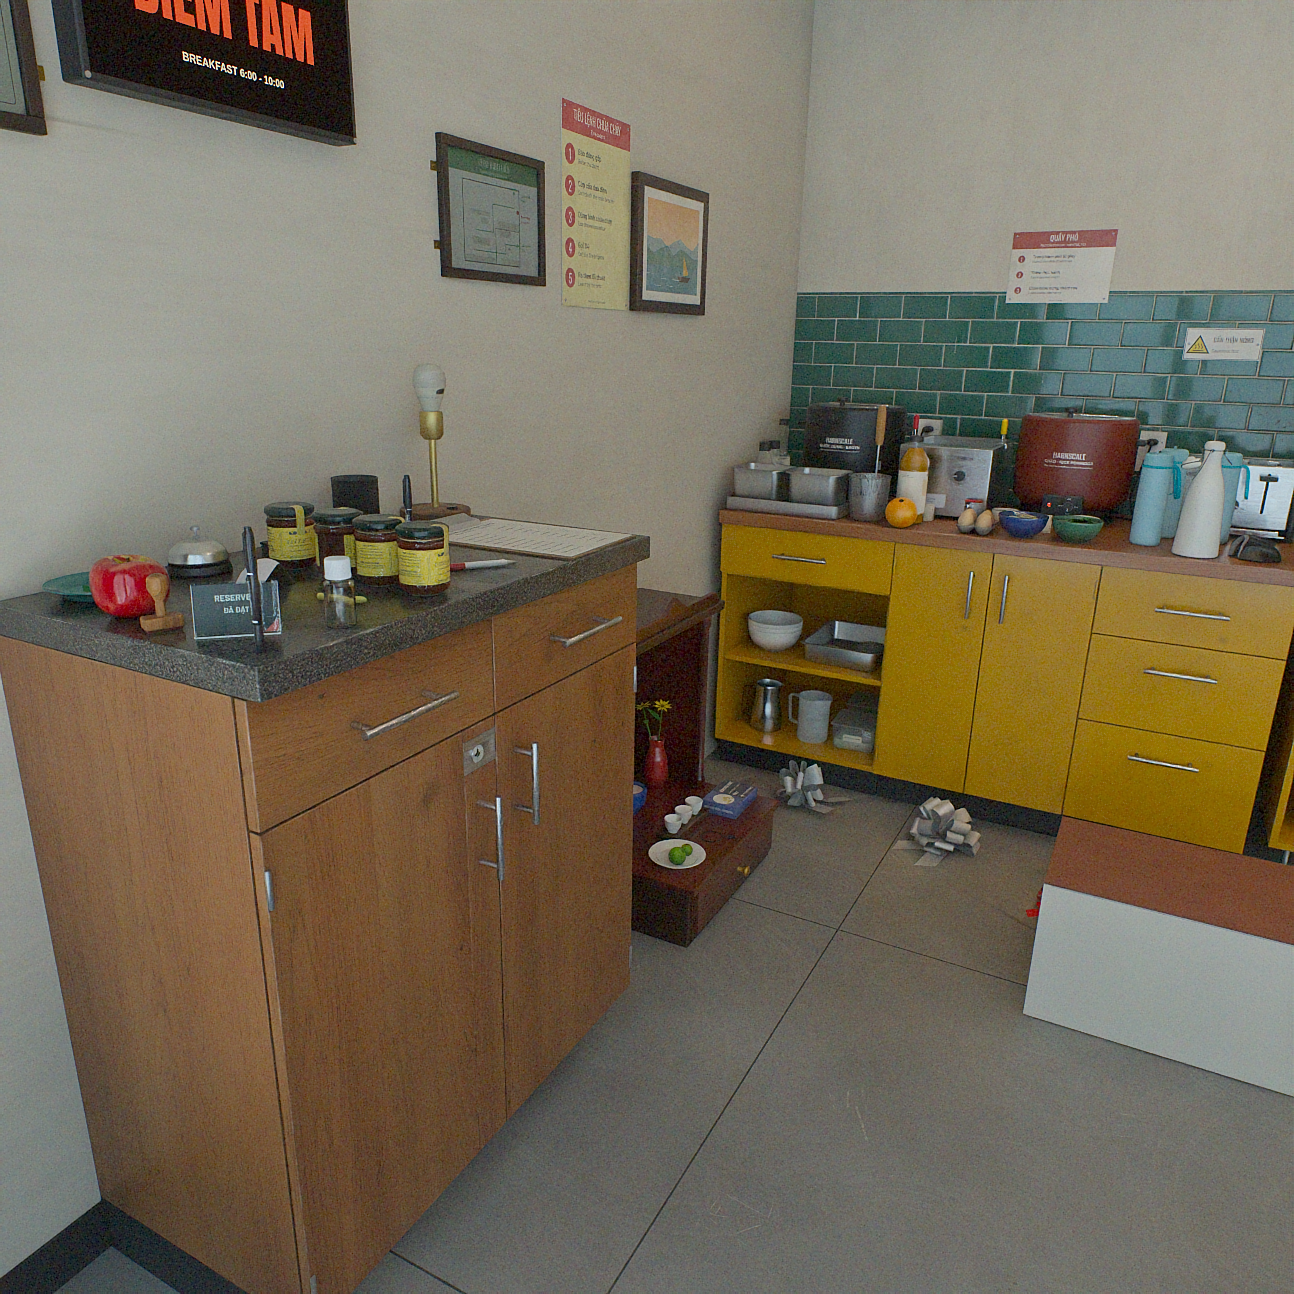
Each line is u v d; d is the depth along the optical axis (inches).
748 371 125.75
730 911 97.92
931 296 127.79
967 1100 74.00
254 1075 47.79
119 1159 57.19
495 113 75.49
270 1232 50.98
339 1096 50.14
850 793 124.14
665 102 97.22
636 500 105.16
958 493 114.65
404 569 50.50
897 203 126.82
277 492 63.04
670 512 112.73
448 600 50.50
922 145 123.67
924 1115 72.48
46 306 48.69
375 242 66.91
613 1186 65.88
